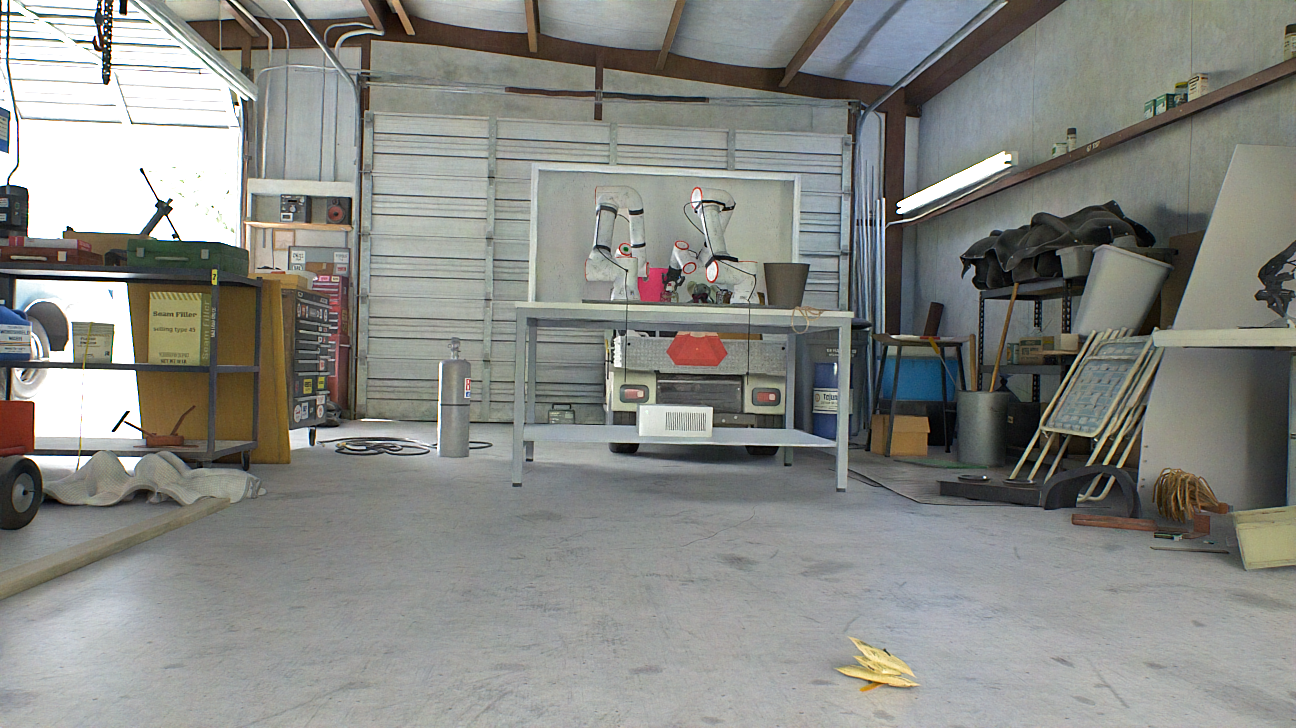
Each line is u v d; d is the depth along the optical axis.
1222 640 2.254
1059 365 5.884
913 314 10.271
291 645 2.023
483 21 9.534
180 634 2.082
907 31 8.596
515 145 9.657
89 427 7.702
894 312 10.142
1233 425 4.530
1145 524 4.000
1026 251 5.983
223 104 9.199
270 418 5.337
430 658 1.960
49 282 7.582
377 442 6.825
